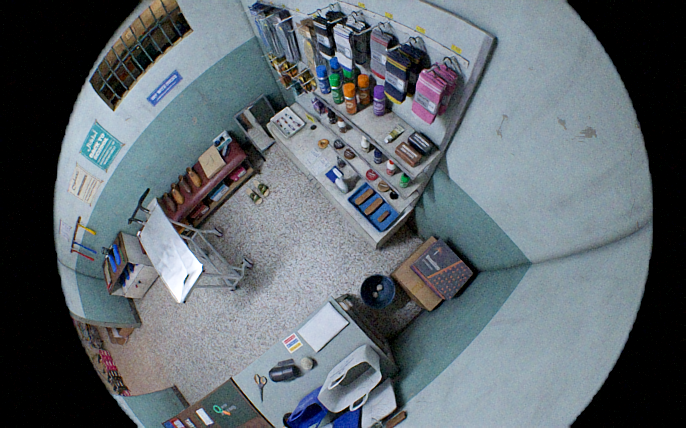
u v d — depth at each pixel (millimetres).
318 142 1860
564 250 661
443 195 1228
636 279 187
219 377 1855
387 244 2137
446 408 574
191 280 1254
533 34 306
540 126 482
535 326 561
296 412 928
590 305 373
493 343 699
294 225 2258
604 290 344
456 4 403
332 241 2185
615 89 165
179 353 1936
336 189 1765
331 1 679
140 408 901
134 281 1842
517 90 470
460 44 487
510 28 346
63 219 765
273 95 2264
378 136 973
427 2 451
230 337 1980
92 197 1194
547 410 239
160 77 1203
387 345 1625
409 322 1907
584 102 307
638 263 203
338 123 1216
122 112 1092
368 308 1988
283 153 2506
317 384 1153
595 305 350
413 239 2130
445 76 566
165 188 1999
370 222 1621
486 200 932
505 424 320
